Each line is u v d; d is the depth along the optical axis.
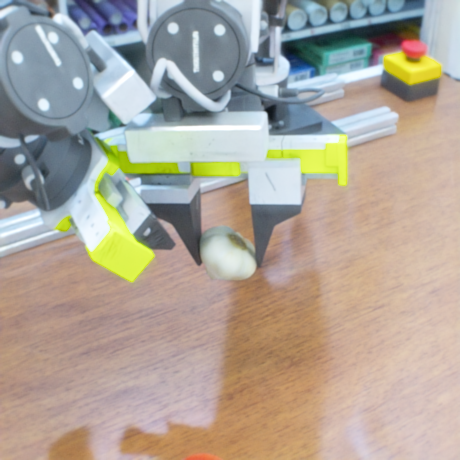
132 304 0.768
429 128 1.069
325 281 0.799
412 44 1.124
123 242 0.420
